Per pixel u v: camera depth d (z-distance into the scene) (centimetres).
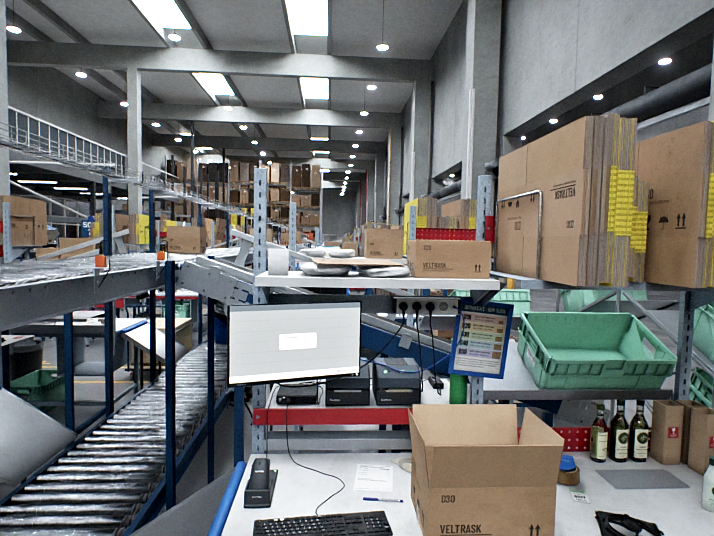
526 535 146.5
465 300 206.6
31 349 563.7
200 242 435.0
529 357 233.4
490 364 209.7
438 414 175.2
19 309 133.5
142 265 233.8
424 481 150.0
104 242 337.4
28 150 234.9
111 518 216.9
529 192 168.5
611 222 136.7
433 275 184.9
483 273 186.2
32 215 499.6
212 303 330.4
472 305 207.4
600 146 135.4
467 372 208.7
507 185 192.7
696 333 272.2
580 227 136.2
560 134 148.9
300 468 194.8
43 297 144.7
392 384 212.5
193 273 254.9
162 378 433.1
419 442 151.5
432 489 143.5
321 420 206.8
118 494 236.8
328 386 210.7
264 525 152.2
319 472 191.5
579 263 137.3
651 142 159.6
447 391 236.2
